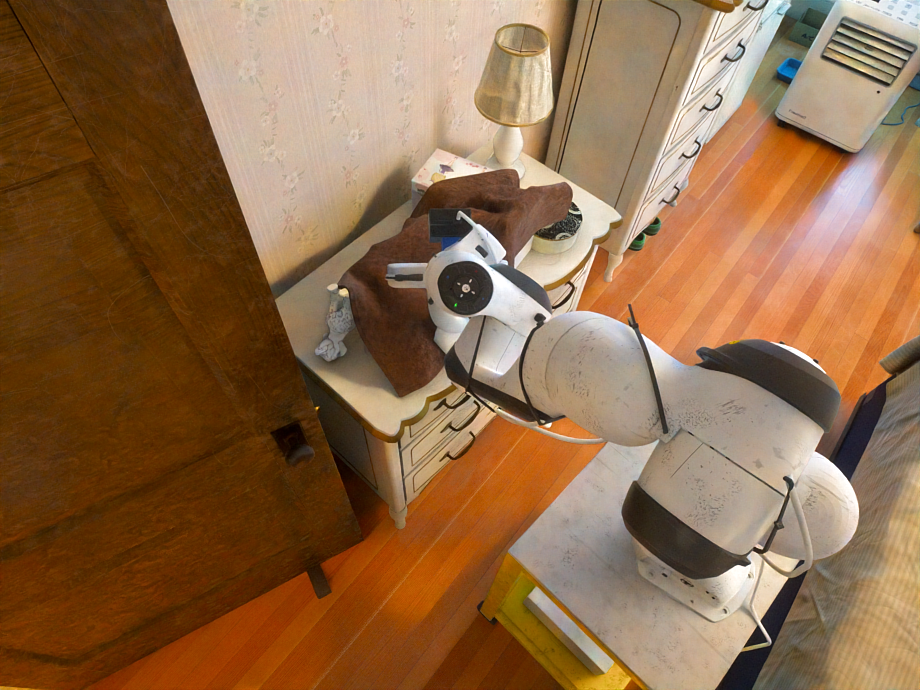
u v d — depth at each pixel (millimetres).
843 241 2579
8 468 769
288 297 1364
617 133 1912
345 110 1237
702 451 491
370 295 1230
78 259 587
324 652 1683
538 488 1957
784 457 477
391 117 1373
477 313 777
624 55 1716
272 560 1576
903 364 1723
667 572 1015
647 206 2144
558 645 1517
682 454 502
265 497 1244
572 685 1481
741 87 2747
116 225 589
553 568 1055
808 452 487
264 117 1077
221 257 677
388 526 1875
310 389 1486
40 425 738
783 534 527
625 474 1150
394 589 1778
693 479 490
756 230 2591
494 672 1673
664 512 496
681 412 516
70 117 479
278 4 964
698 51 1569
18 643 1195
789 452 477
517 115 1355
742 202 2676
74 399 734
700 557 486
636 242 2456
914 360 1716
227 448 1027
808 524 517
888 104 2575
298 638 1699
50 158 496
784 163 2825
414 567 1814
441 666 1676
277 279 1379
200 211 615
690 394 517
